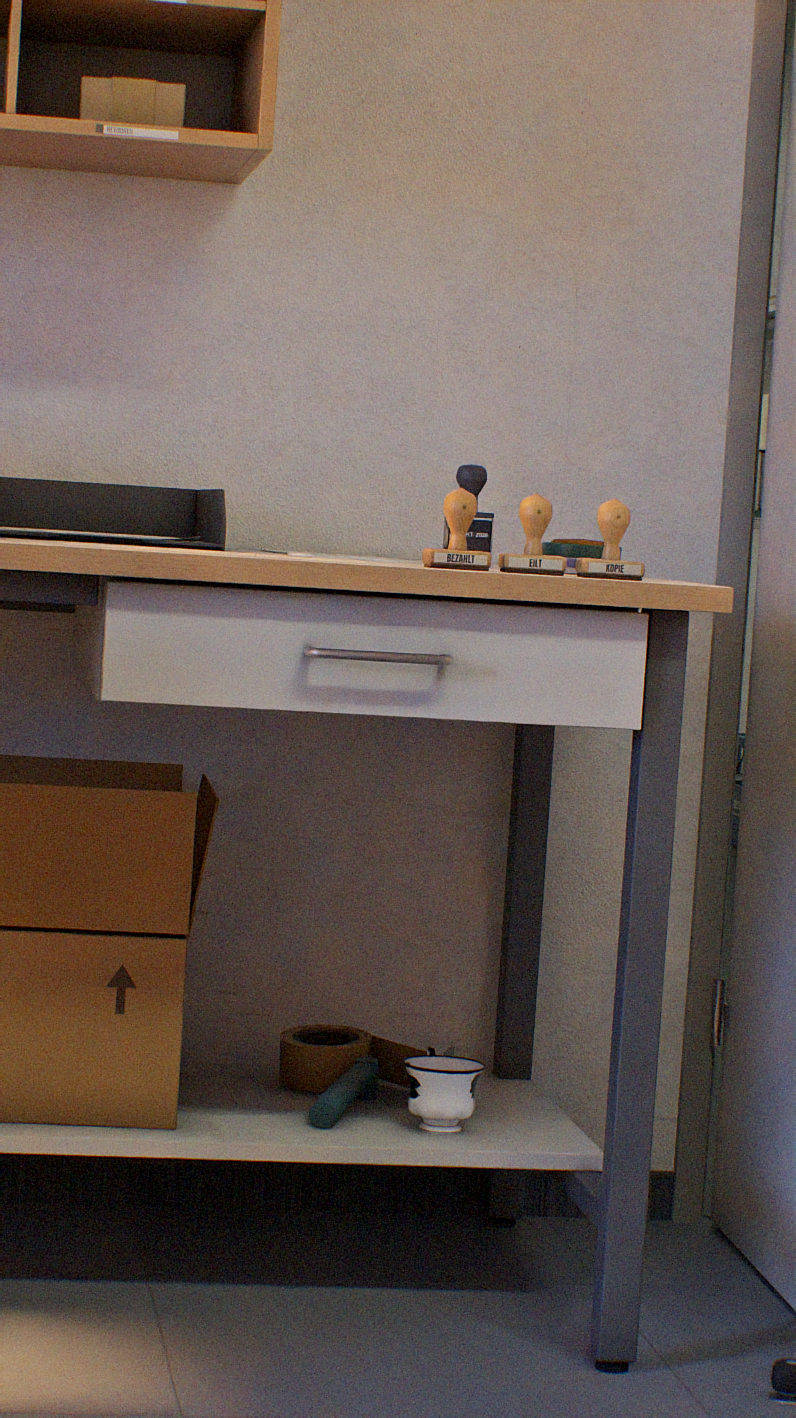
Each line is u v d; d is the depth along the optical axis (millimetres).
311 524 3457
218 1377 2802
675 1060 3569
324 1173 3507
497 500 3488
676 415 3513
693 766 3547
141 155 3190
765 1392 2867
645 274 3496
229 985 3480
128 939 3041
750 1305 3195
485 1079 3455
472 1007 3527
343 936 3497
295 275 3433
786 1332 3094
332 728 3477
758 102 3489
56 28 3265
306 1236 3379
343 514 3461
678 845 3551
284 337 3436
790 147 3465
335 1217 3481
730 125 3498
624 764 3534
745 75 3497
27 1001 3033
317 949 3493
